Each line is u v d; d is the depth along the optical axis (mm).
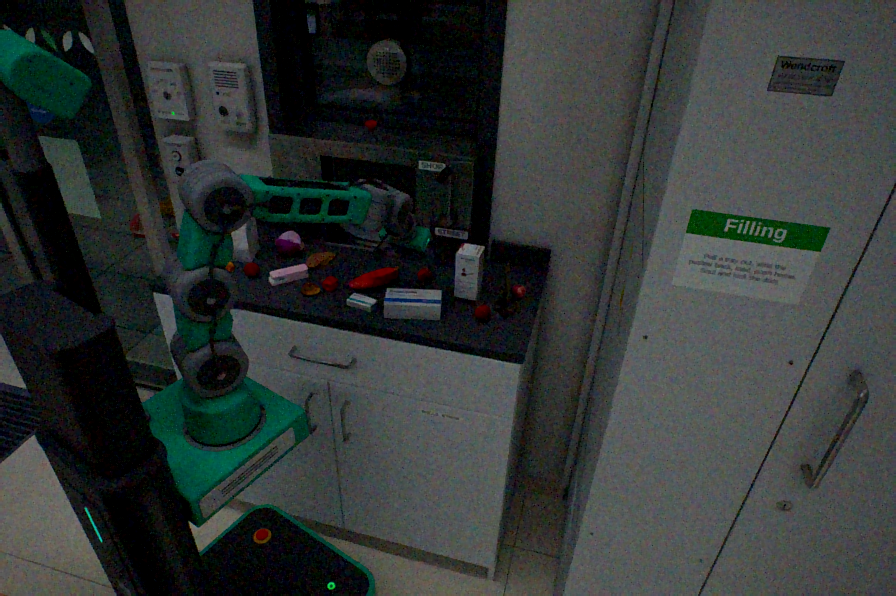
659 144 992
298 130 1600
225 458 1133
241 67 1547
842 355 857
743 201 781
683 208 808
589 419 1575
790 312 844
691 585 1210
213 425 1124
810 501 1013
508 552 1943
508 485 1721
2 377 2575
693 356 925
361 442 1641
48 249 950
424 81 6922
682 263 850
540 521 2045
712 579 1184
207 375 1067
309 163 1592
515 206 1581
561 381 1849
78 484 958
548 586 1848
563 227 1576
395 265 1642
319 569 1604
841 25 653
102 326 815
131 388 883
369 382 1508
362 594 1549
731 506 1068
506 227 1621
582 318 1708
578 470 1646
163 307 1572
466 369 1397
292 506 1905
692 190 792
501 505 1622
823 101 696
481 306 1422
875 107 685
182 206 1892
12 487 2101
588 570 1274
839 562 1069
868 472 951
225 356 1072
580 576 1292
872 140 704
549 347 1793
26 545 1916
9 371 2608
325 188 1101
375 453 1650
